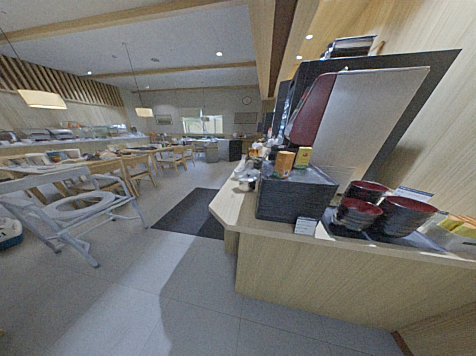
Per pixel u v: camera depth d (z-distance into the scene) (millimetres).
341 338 728
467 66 609
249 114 5325
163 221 1612
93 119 4445
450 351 537
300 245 536
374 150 639
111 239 1351
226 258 1167
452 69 658
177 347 692
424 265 460
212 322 782
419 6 864
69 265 1094
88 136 4365
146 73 3529
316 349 690
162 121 6230
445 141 645
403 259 465
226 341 713
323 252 529
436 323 586
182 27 1987
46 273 1033
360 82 530
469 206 544
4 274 1023
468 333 502
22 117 3148
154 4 1617
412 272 487
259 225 555
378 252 469
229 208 670
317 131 650
